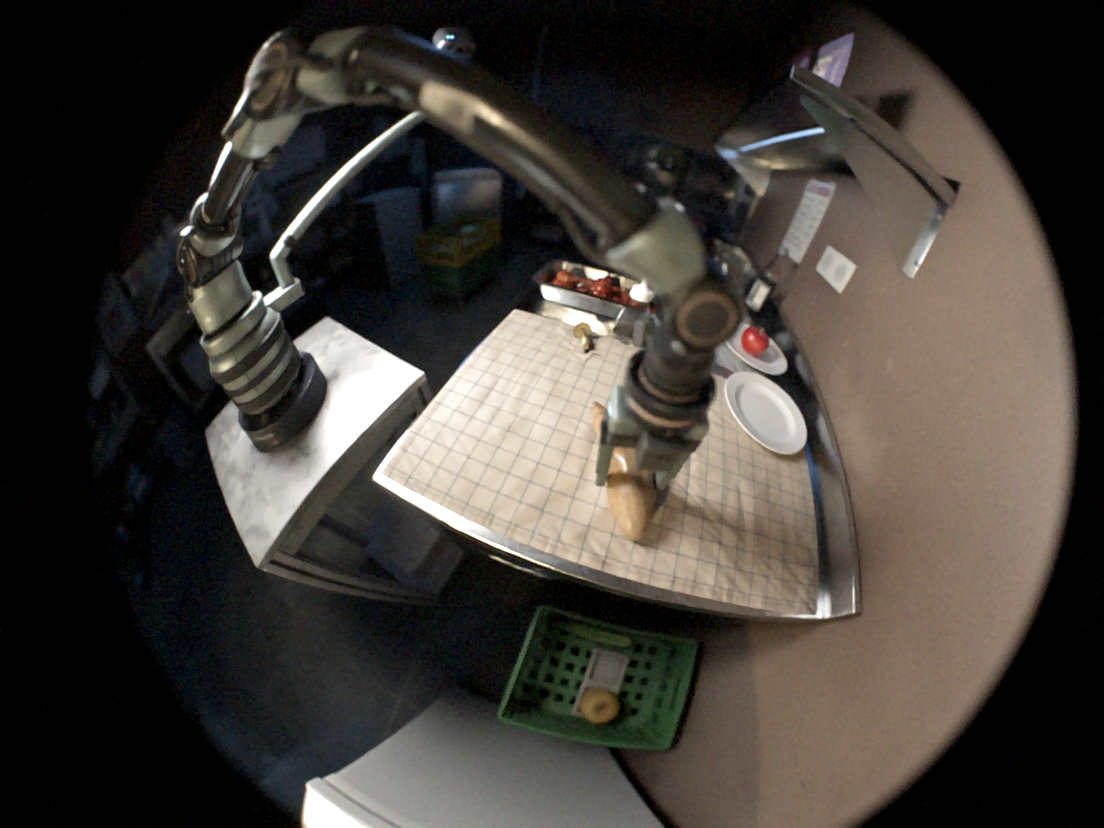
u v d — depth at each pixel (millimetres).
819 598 275
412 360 1619
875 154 152
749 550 322
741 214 1365
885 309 318
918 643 95
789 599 276
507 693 400
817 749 109
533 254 2856
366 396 360
